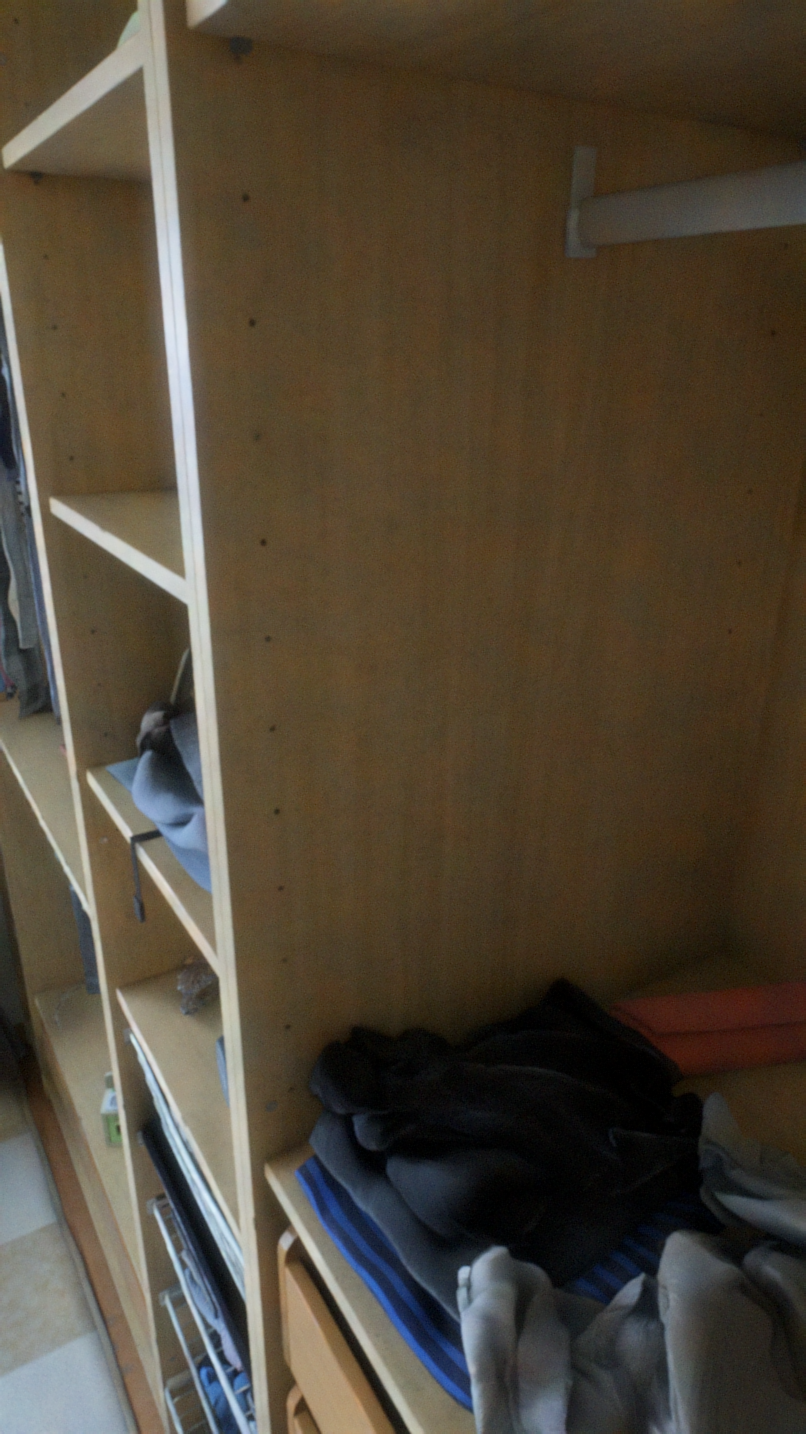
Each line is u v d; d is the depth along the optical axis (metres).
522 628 0.728
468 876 0.787
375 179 0.551
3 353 1.124
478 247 0.601
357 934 0.742
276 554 0.597
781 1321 0.513
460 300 0.607
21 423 0.979
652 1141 0.696
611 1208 0.663
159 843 0.948
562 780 0.810
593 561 0.744
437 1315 0.630
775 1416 0.481
